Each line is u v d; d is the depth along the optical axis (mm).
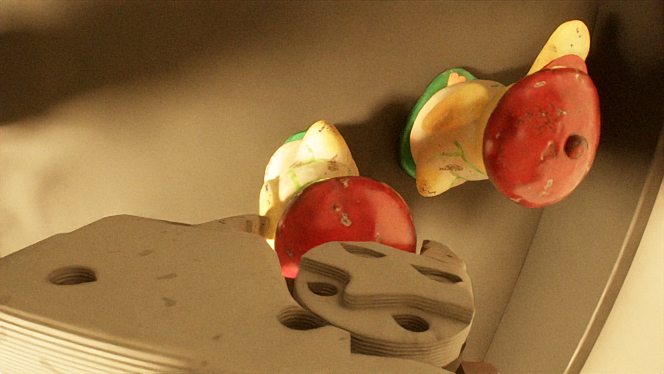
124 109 150
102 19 139
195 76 152
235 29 150
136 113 151
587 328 153
